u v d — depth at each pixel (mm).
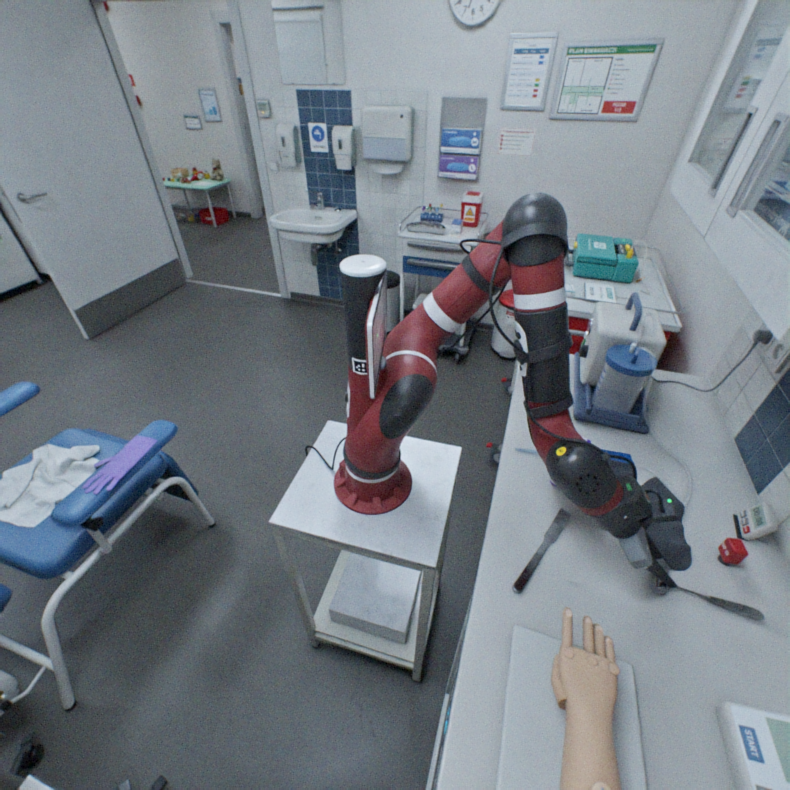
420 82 2454
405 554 948
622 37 2066
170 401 2661
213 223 5337
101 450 1634
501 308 2845
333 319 3469
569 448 697
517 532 918
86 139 2930
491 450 2199
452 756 624
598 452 695
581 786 502
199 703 1413
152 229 3575
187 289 3947
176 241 3898
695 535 908
